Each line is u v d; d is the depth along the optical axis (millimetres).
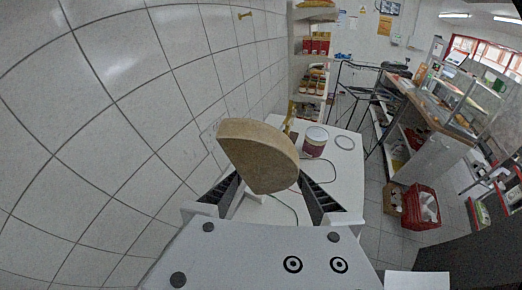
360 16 1558
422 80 711
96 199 181
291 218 401
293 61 906
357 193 400
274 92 847
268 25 529
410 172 836
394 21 1194
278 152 107
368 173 1270
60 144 113
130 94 203
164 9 179
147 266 316
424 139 831
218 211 89
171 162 341
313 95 1058
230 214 415
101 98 159
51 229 93
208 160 479
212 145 464
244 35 420
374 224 897
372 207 1010
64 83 97
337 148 562
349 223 60
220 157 540
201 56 312
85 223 159
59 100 98
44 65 60
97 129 167
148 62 209
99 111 162
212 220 64
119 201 229
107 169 197
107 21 111
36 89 60
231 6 313
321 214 77
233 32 370
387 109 1413
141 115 237
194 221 63
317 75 1124
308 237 51
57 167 111
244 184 487
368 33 1706
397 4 908
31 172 70
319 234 51
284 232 55
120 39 145
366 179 1229
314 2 539
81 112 135
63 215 119
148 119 253
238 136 100
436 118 494
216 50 346
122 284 228
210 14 273
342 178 456
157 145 291
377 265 655
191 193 445
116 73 166
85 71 120
